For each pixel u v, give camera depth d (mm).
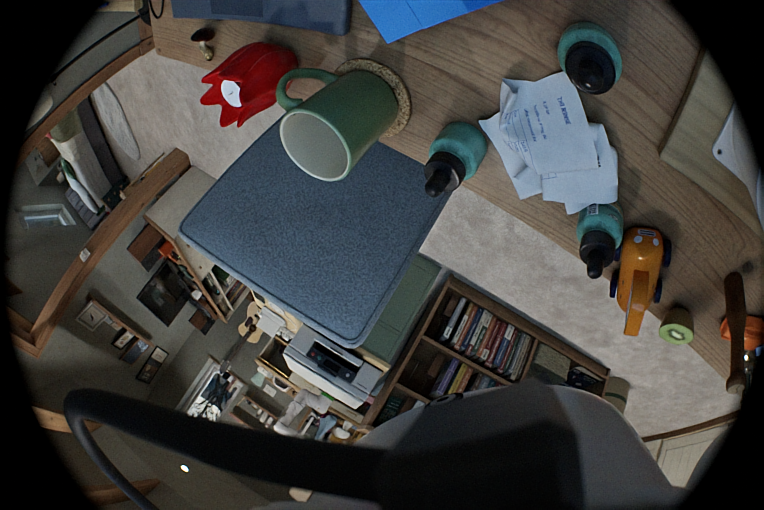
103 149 3377
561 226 356
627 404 1949
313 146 348
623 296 326
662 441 1910
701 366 1256
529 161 270
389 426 66
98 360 2253
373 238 601
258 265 569
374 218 620
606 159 253
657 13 136
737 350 188
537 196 346
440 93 311
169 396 3461
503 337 1766
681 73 159
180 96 1823
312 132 347
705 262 259
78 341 1921
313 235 597
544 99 251
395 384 1540
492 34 237
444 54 275
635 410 1952
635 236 282
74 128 2599
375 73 320
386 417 1653
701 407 1472
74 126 2589
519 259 1520
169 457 2309
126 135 2801
